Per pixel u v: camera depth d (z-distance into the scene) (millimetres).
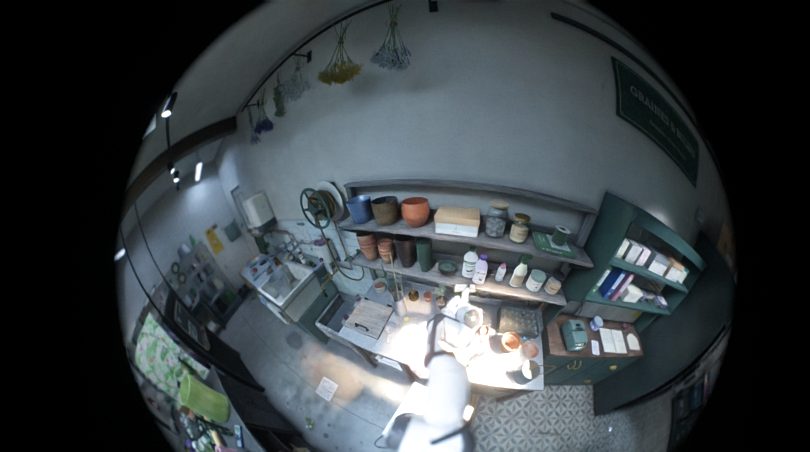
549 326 995
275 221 1517
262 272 1562
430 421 269
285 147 865
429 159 748
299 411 1142
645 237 453
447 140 660
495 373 847
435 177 803
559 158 527
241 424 375
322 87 532
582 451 573
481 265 845
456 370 372
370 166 855
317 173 973
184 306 615
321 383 1448
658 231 260
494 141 597
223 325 1710
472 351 973
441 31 262
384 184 829
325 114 664
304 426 1023
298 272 1733
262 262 1768
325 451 865
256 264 1773
